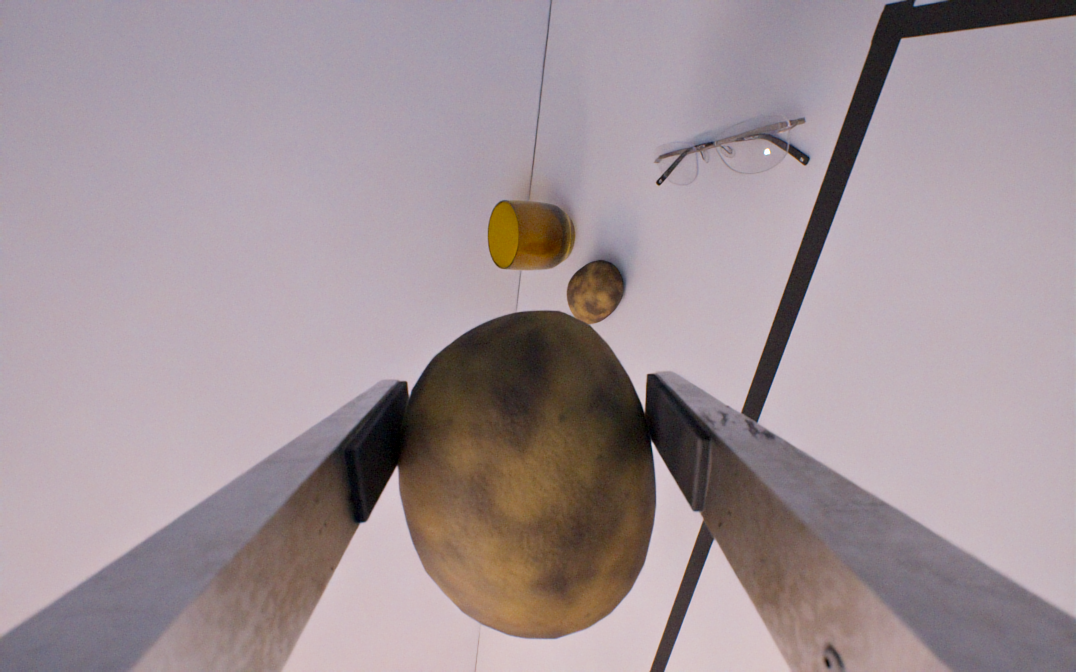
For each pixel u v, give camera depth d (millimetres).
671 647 452
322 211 465
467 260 577
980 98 223
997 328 226
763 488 54
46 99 336
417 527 82
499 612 83
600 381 80
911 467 264
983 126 223
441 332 599
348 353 541
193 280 429
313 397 540
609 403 80
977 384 235
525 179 575
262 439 527
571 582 81
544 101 535
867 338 276
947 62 231
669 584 445
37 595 466
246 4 373
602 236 473
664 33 378
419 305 566
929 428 254
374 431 78
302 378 523
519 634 90
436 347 604
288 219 451
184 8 355
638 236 429
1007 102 215
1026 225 214
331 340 524
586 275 441
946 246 240
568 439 75
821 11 277
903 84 247
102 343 412
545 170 549
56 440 422
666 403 86
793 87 296
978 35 221
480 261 587
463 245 565
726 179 344
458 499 75
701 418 74
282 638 51
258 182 426
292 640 53
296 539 55
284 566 52
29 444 412
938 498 254
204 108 385
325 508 63
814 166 290
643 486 87
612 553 84
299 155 435
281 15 387
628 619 506
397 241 519
